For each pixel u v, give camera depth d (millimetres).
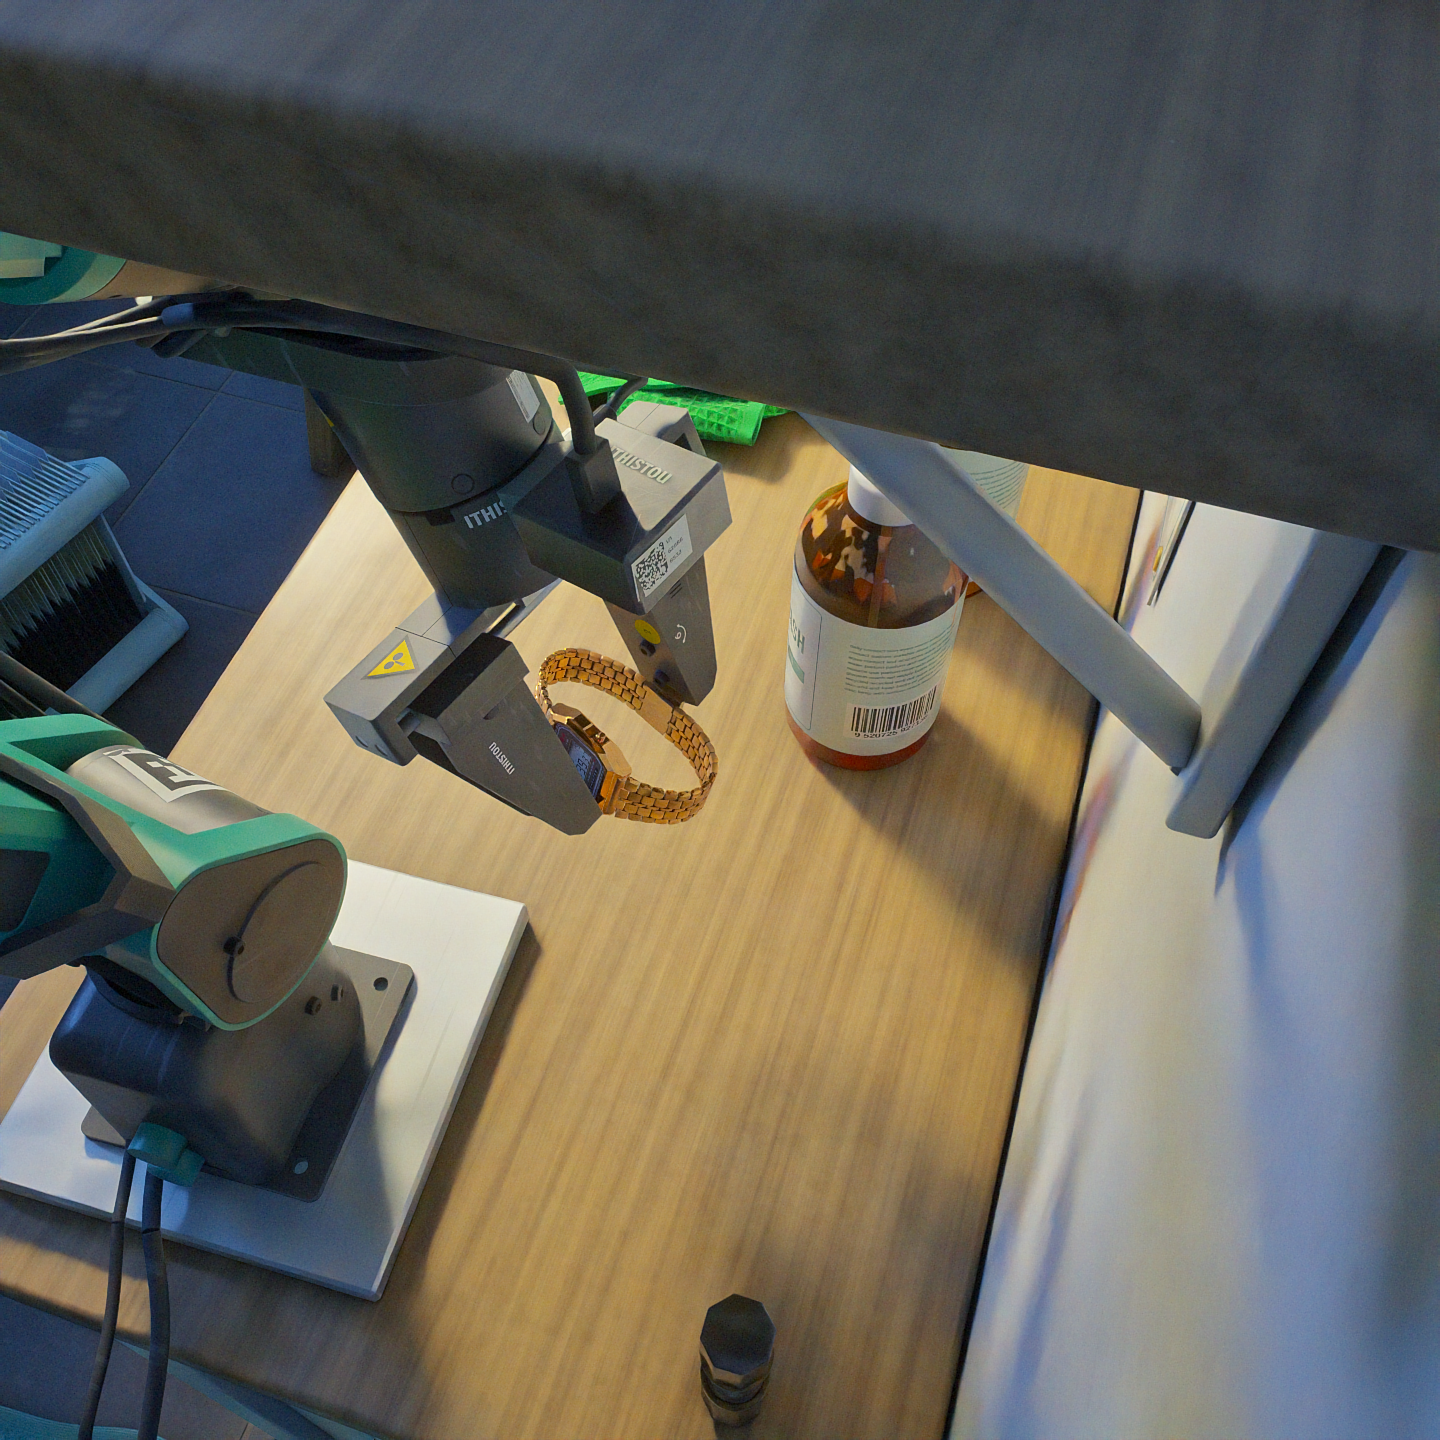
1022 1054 529
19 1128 496
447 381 367
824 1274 480
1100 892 441
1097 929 424
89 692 1582
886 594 504
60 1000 536
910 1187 497
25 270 270
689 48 115
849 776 596
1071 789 593
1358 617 213
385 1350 466
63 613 1550
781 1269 481
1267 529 314
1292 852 215
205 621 1693
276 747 603
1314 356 100
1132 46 115
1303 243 100
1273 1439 154
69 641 1576
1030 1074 504
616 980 542
